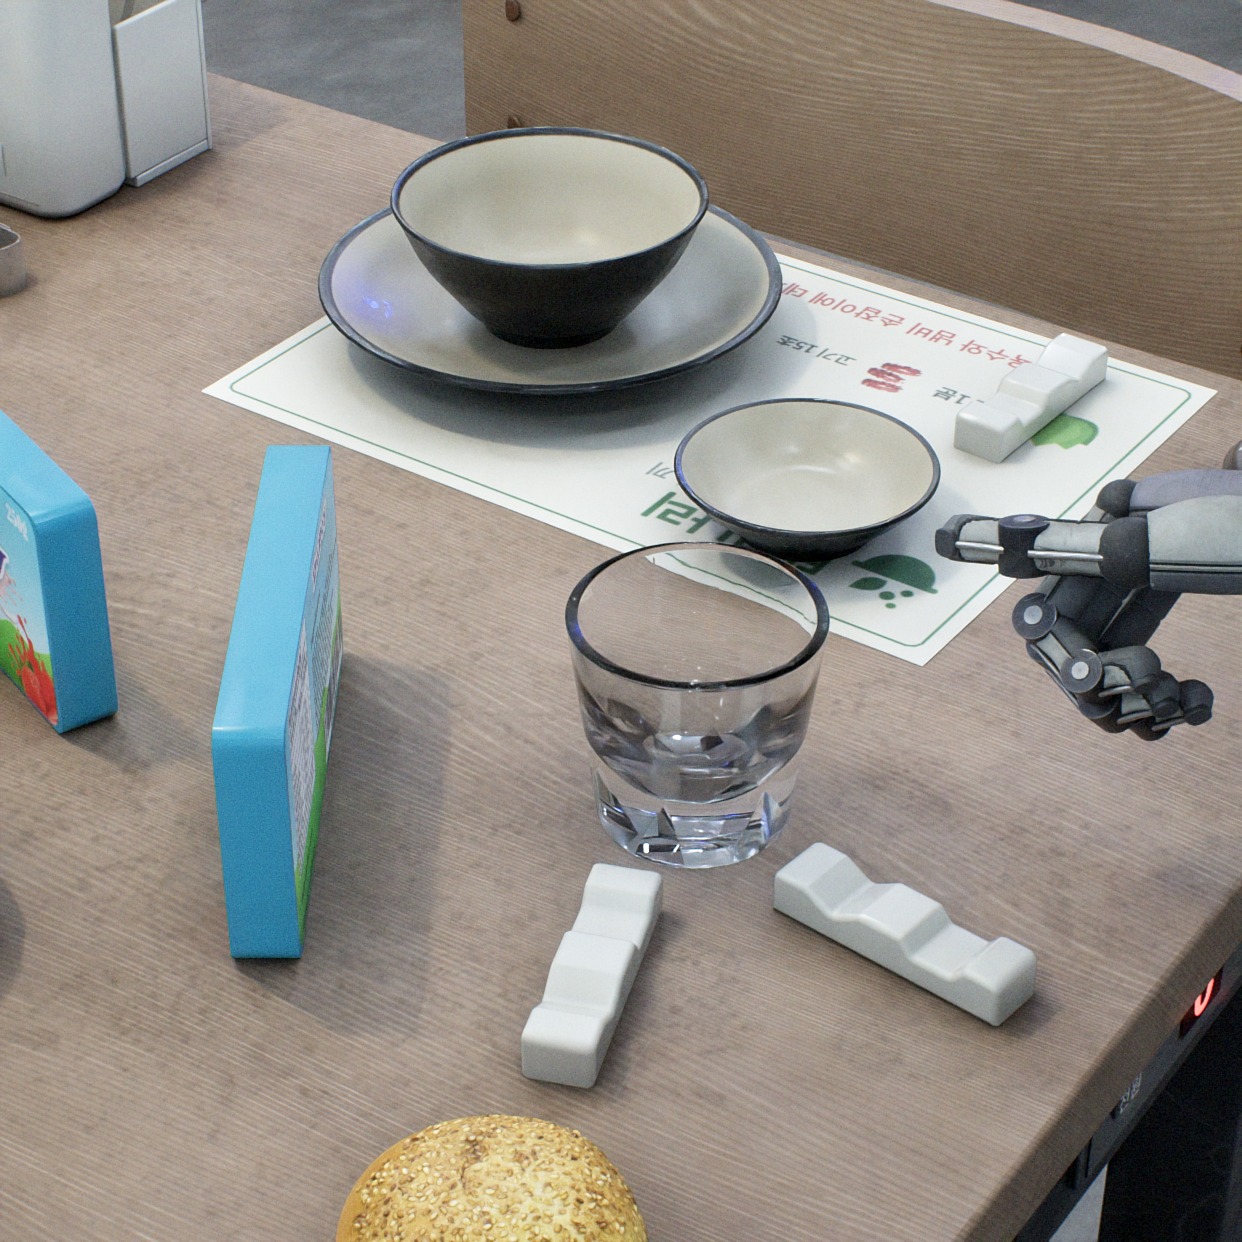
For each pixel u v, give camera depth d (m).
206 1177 0.729
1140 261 1.172
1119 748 0.877
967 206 1.216
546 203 1.106
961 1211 0.720
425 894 0.820
